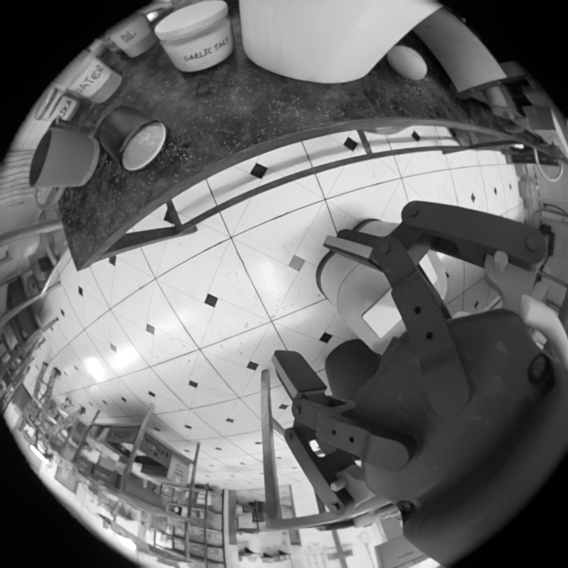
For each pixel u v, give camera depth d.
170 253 0.794
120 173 0.168
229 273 0.868
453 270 1.048
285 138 0.199
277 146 0.219
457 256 0.063
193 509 1.341
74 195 0.152
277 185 0.575
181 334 0.936
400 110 0.187
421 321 0.050
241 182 0.742
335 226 0.862
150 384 1.031
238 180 0.737
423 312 0.051
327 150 0.736
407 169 0.798
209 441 1.324
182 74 0.127
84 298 0.762
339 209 0.837
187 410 1.147
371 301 0.671
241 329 0.971
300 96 0.173
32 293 0.593
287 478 1.866
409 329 0.053
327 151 0.738
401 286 0.060
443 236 0.055
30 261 0.378
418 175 0.814
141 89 0.118
